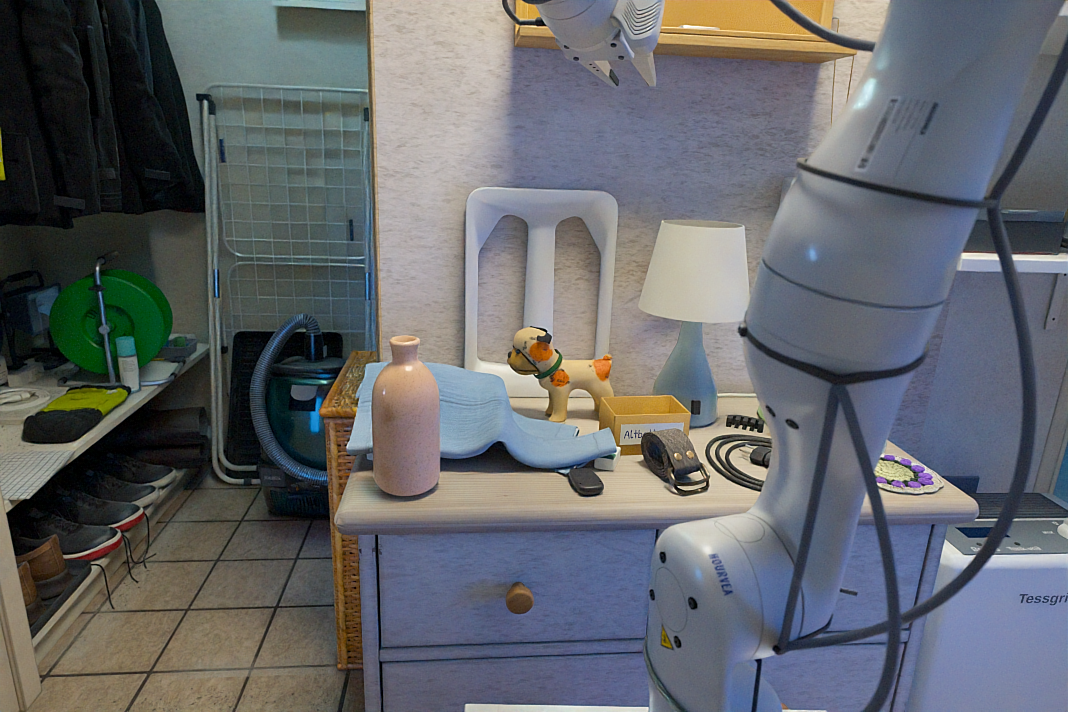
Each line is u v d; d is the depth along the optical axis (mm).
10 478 1377
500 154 1062
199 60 2115
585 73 1041
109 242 2241
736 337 1188
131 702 1360
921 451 1290
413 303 1116
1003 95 305
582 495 834
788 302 343
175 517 2028
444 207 1077
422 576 835
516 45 1003
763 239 1142
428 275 1105
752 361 376
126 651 1492
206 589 1708
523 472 888
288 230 2285
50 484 1997
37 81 1404
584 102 1053
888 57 332
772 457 448
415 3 991
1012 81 304
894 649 307
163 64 2010
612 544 848
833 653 931
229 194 2235
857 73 1080
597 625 880
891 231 312
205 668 1454
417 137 1044
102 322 1855
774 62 1063
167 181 1810
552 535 836
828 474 391
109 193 1674
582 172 1082
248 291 2329
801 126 1095
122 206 1816
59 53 1405
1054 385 1277
